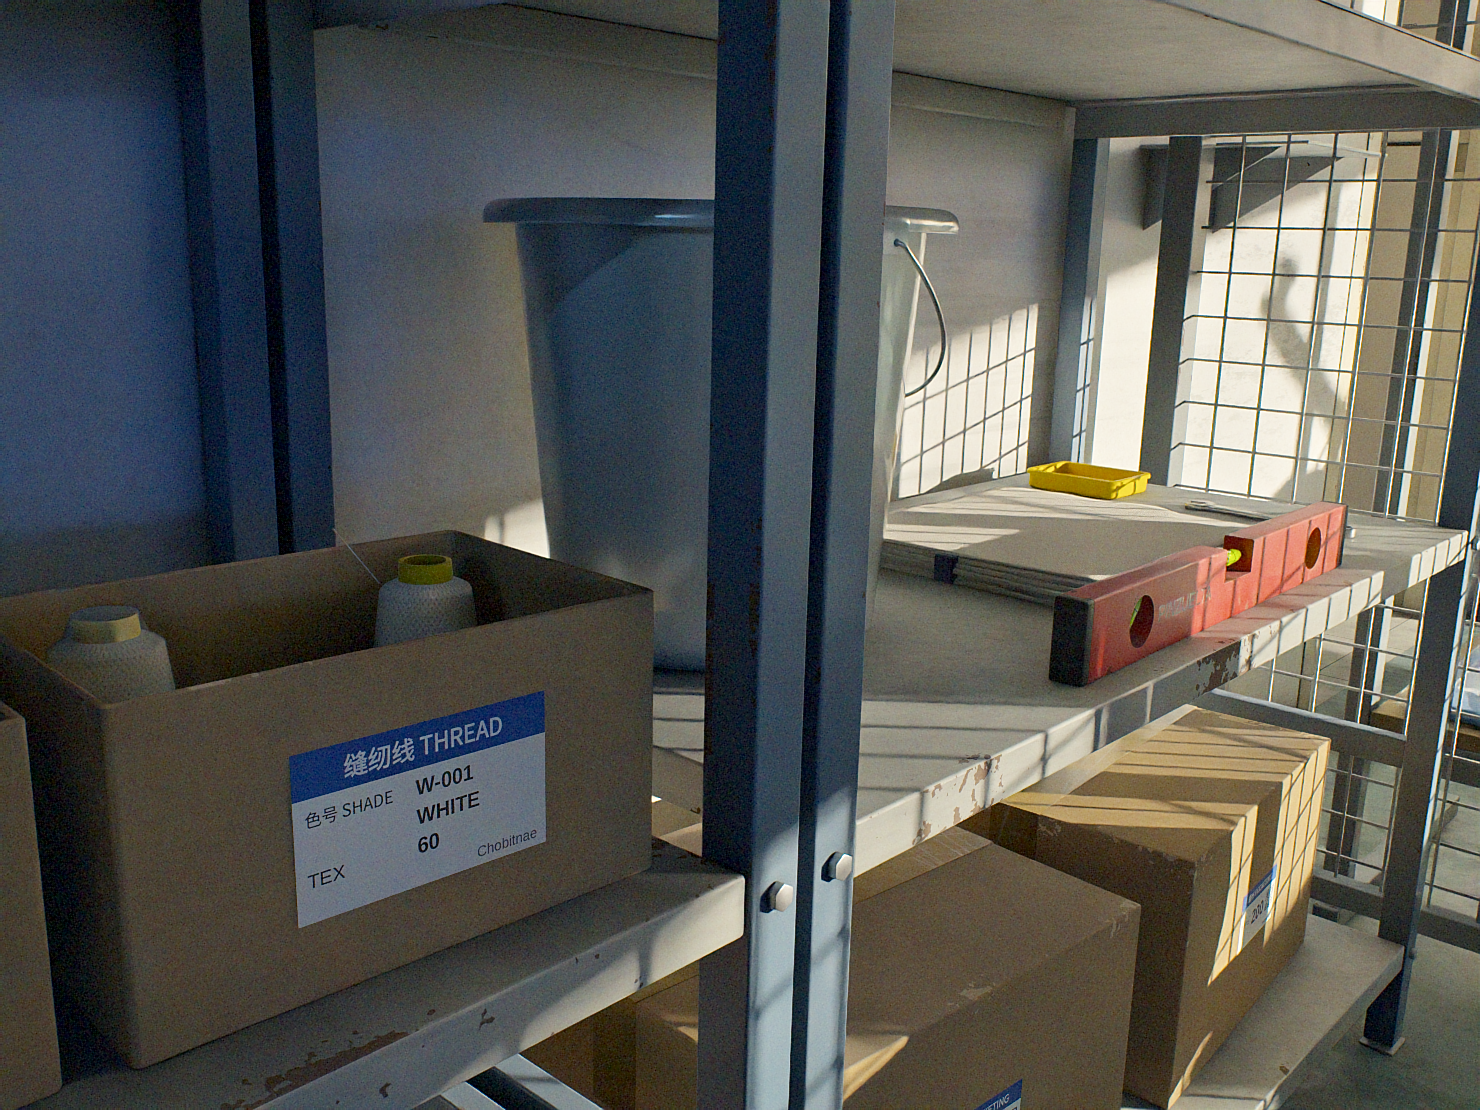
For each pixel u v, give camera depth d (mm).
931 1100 846
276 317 818
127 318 788
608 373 759
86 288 768
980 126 1380
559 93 986
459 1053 457
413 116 902
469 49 924
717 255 516
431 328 941
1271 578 1007
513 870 507
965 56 1115
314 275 824
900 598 989
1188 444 1614
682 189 1092
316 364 835
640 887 543
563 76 986
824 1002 611
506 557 598
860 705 591
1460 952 1610
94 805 406
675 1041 819
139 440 805
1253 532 992
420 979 472
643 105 1047
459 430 973
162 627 541
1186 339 1586
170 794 408
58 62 737
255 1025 443
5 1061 392
